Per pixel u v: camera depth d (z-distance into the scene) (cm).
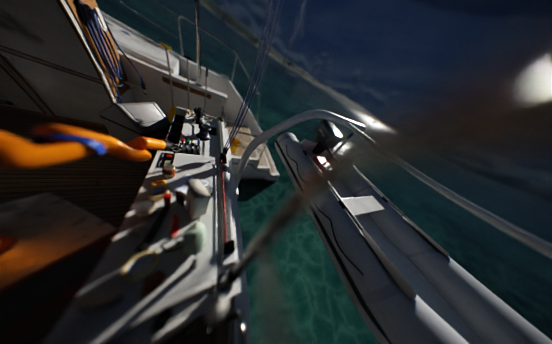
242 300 91.9
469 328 126.9
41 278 93.6
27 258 74.1
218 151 155.3
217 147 161.4
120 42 205.5
